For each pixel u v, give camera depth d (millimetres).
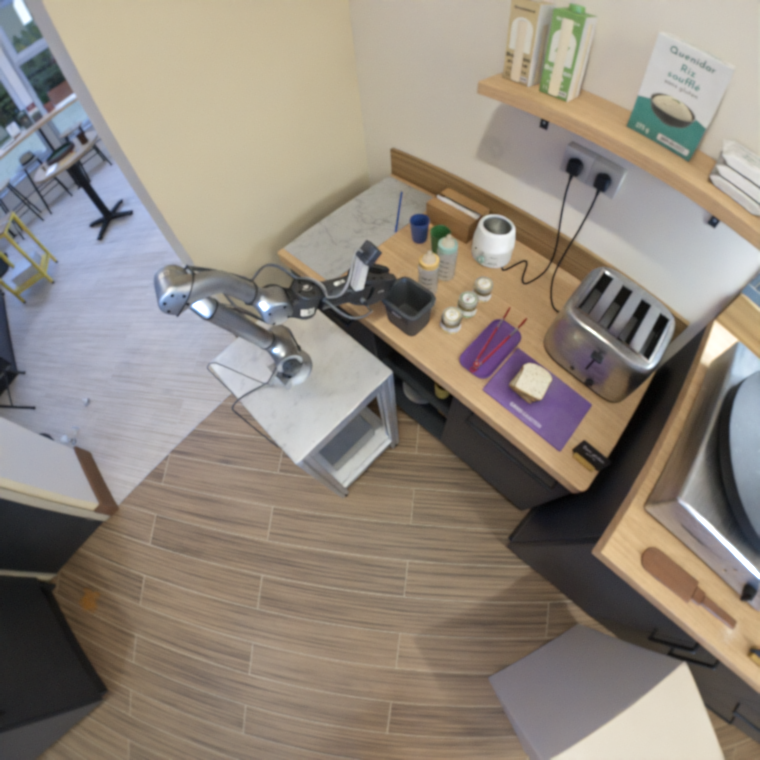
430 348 1026
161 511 1545
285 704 1166
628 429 983
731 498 469
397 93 1054
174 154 855
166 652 1255
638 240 852
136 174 820
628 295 866
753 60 328
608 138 563
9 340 2097
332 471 1447
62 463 1383
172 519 1528
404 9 765
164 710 1125
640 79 540
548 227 1050
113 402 1813
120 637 1273
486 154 1024
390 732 1101
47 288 2316
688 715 521
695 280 785
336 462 1361
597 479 938
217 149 946
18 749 633
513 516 1460
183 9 568
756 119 406
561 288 1091
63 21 393
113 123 663
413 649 1257
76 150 1886
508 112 854
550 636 1228
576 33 477
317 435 921
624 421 896
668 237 772
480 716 1106
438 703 1148
